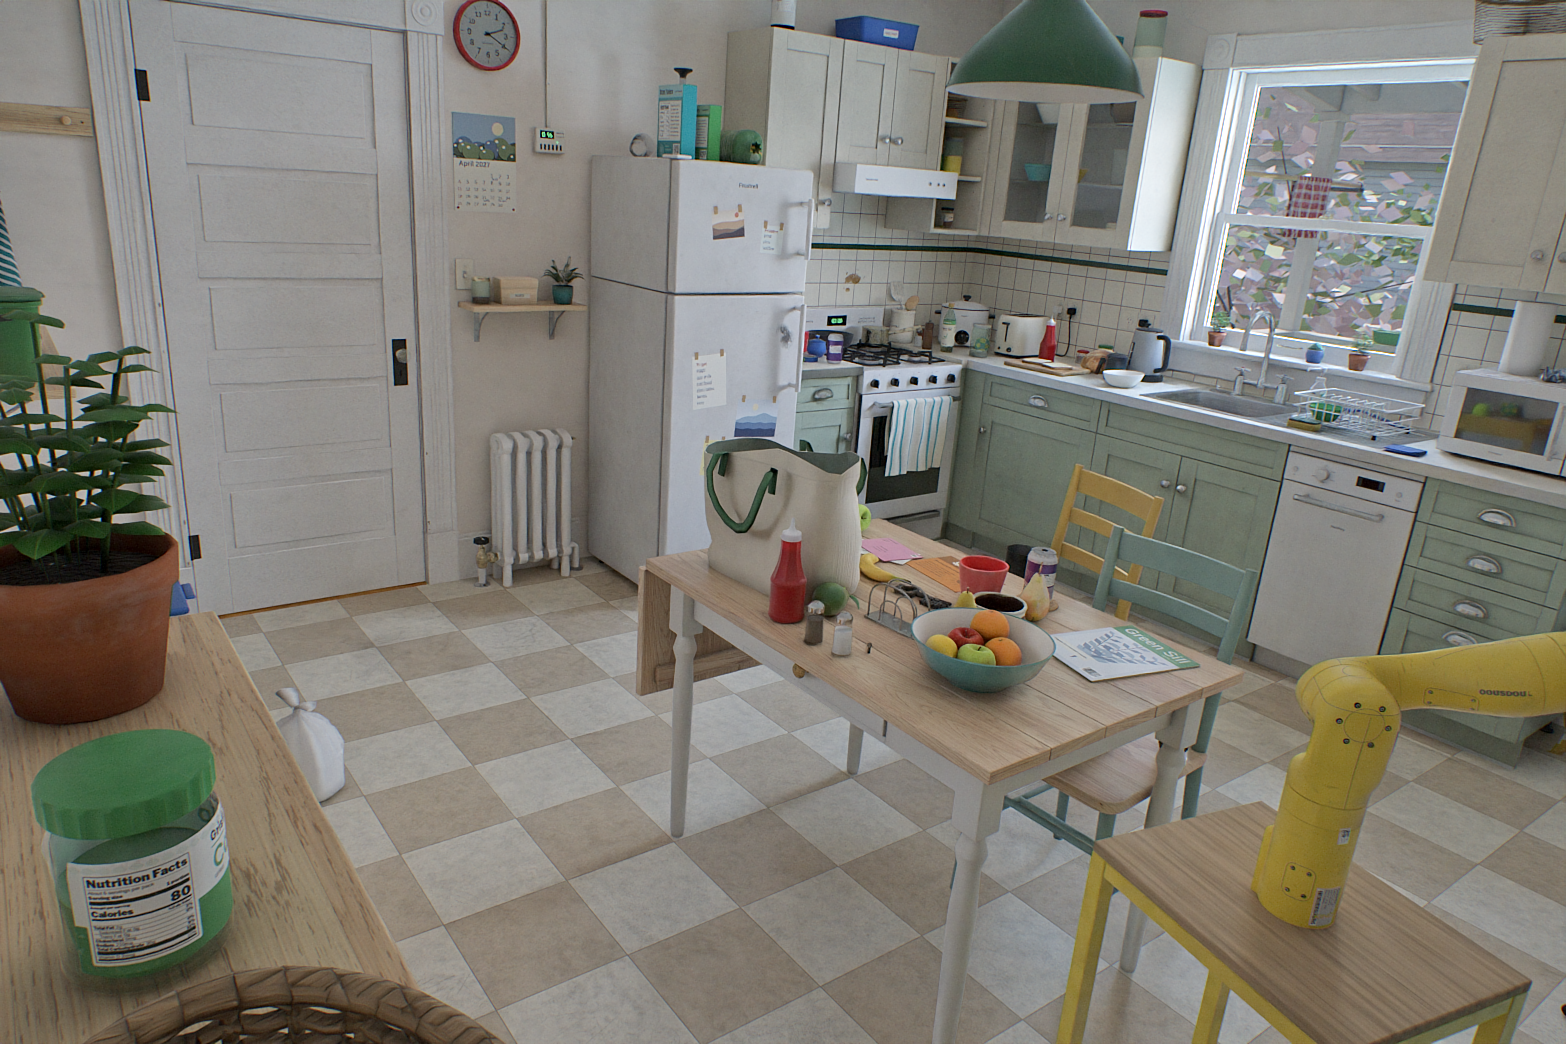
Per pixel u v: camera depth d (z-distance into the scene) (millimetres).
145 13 3151
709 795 2894
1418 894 2673
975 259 5492
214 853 444
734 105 4331
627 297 3998
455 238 3890
